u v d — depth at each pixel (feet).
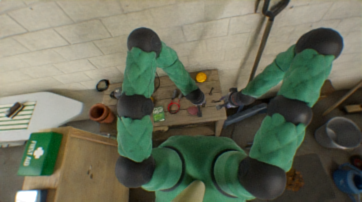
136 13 2.485
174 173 1.808
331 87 4.702
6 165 6.641
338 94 5.886
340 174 4.668
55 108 3.935
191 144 2.168
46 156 2.789
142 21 2.627
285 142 1.280
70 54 3.205
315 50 1.290
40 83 4.089
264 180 1.268
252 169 1.337
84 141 3.795
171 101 3.806
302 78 1.304
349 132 4.895
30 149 2.872
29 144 2.915
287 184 4.984
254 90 2.125
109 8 2.376
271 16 2.502
